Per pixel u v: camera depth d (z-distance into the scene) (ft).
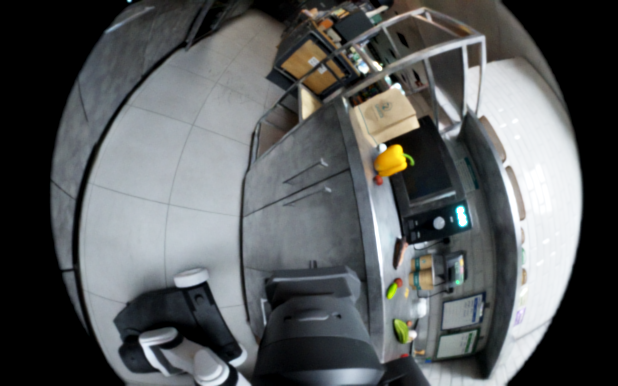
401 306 1.196
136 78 0.972
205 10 1.268
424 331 1.772
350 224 1.226
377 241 1.030
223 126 3.318
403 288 1.355
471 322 1.136
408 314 1.413
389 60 20.654
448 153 1.397
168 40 1.139
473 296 1.354
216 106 3.221
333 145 1.518
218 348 1.287
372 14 2.811
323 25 3.417
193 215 2.351
